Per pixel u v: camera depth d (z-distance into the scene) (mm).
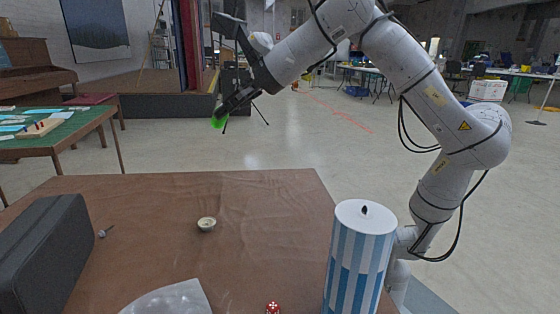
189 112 4380
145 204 699
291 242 577
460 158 455
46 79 2993
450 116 426
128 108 4187
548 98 7710
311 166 2718
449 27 15230
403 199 2158
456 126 428
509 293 1332
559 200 2215
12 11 3342
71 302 429
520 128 4398
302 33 456
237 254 539
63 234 431
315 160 2869
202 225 611
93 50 5277
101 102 3018
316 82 9841
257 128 3954
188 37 4065
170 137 3450
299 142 3412
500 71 6834
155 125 3948
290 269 506
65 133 1226
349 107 5633
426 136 3820
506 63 11610
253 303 437
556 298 1313
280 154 3004
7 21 3108
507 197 2237
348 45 10334
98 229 599
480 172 2699
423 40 17276
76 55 4676
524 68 6724
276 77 490
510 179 2566
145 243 561
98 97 3137
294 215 672
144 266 503
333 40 442
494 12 15363
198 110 4394
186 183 812
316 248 562
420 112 456
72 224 464
